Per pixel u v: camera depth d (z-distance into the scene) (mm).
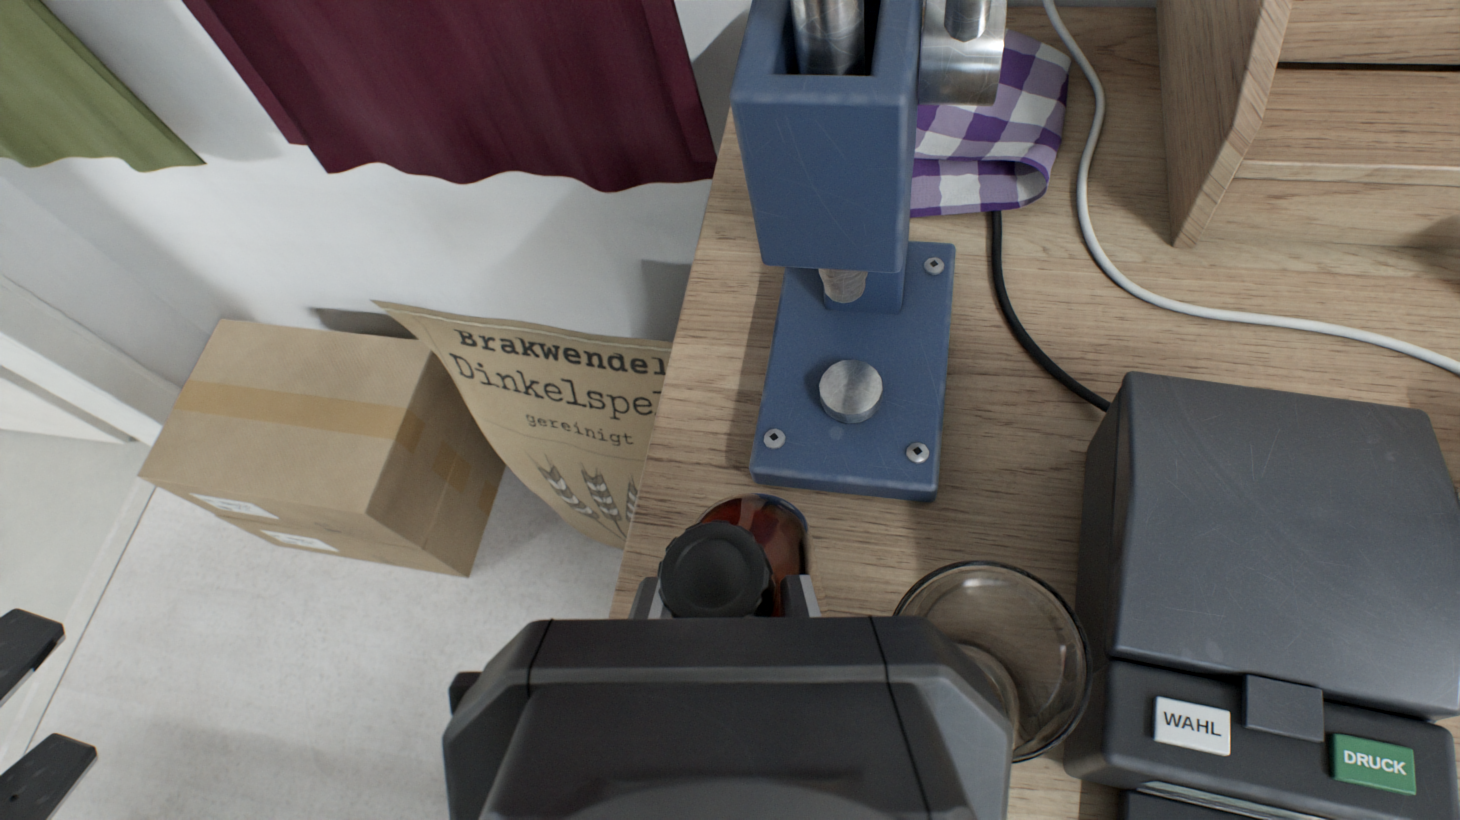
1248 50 405
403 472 1112
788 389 474
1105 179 538
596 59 684
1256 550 323
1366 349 462
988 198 534
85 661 1328
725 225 562
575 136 753
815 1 234
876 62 243
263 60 745
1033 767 391
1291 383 459
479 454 1299
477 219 1010
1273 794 302
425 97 745
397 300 1228
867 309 488
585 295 1127
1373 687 307
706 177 804
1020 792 387
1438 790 295
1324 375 458
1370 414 353
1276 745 308
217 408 1148
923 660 176
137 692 1292
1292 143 447
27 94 859
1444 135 436
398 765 1190
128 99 831
